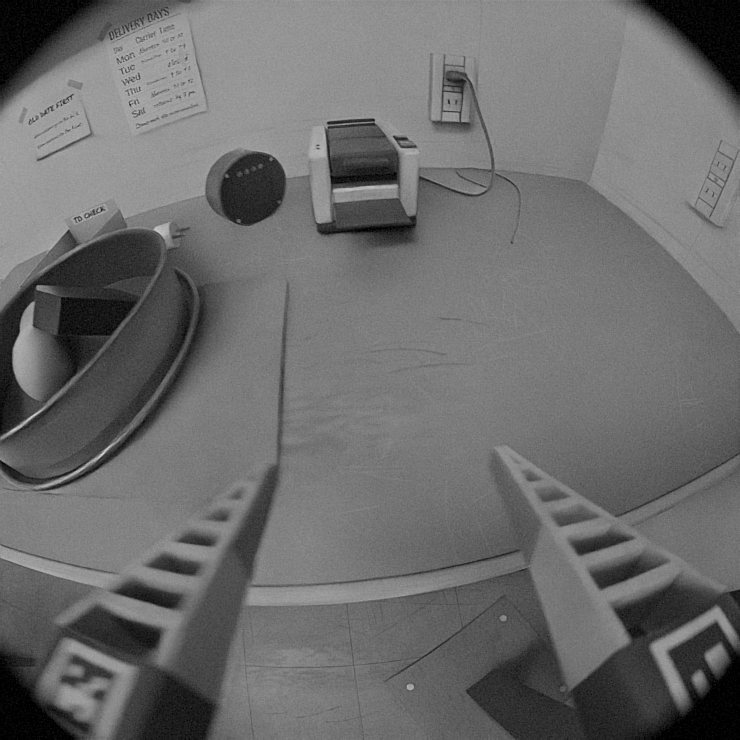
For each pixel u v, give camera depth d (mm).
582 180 546
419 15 307
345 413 225
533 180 503
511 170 538
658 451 190
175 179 477
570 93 397
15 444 143
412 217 360
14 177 343
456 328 270
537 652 635
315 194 323
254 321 277
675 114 273
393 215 308
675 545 396
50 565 147
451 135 482
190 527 71
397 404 228
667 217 376
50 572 144
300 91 399
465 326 271
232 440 208
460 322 274
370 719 567
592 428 207
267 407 224
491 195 444
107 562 156
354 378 242
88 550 159
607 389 226
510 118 452
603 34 286
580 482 184
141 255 309
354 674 652
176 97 359
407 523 179
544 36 316
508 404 224
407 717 567
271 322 275
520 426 212
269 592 155
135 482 188
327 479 197
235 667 649
